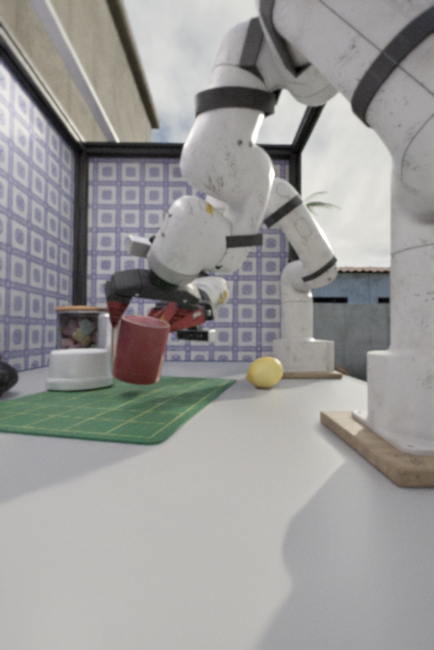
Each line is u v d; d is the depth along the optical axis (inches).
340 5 9.38
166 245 16.87
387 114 9.17
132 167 48.86
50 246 40.59
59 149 42.76
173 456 11.34
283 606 5.15
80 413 16.75
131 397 20.92
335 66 9.81
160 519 7.52
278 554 6.36
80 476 9.73
